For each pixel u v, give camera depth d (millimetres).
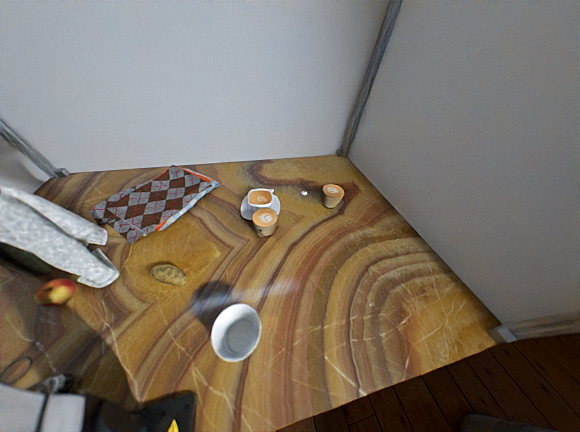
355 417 846
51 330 380
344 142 943
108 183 720
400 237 612
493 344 408
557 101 323
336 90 752
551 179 341
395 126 660
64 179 721
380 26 630
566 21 305
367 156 828
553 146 334
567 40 306
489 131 416
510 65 372
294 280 486
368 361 374
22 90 546
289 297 454
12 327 380
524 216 380
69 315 400
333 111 816
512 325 400
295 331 404
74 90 572
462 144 469
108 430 219
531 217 371
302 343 389
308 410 321
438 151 528
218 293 451
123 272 474
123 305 420
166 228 582
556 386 966
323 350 383
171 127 713
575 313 318
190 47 561
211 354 368
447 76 482
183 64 586
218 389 333
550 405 913
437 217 556
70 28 482
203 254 524
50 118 609
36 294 378
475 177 452
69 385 319
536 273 375
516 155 380
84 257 402
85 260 403
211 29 543
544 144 343
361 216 671
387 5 594
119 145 718
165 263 498
